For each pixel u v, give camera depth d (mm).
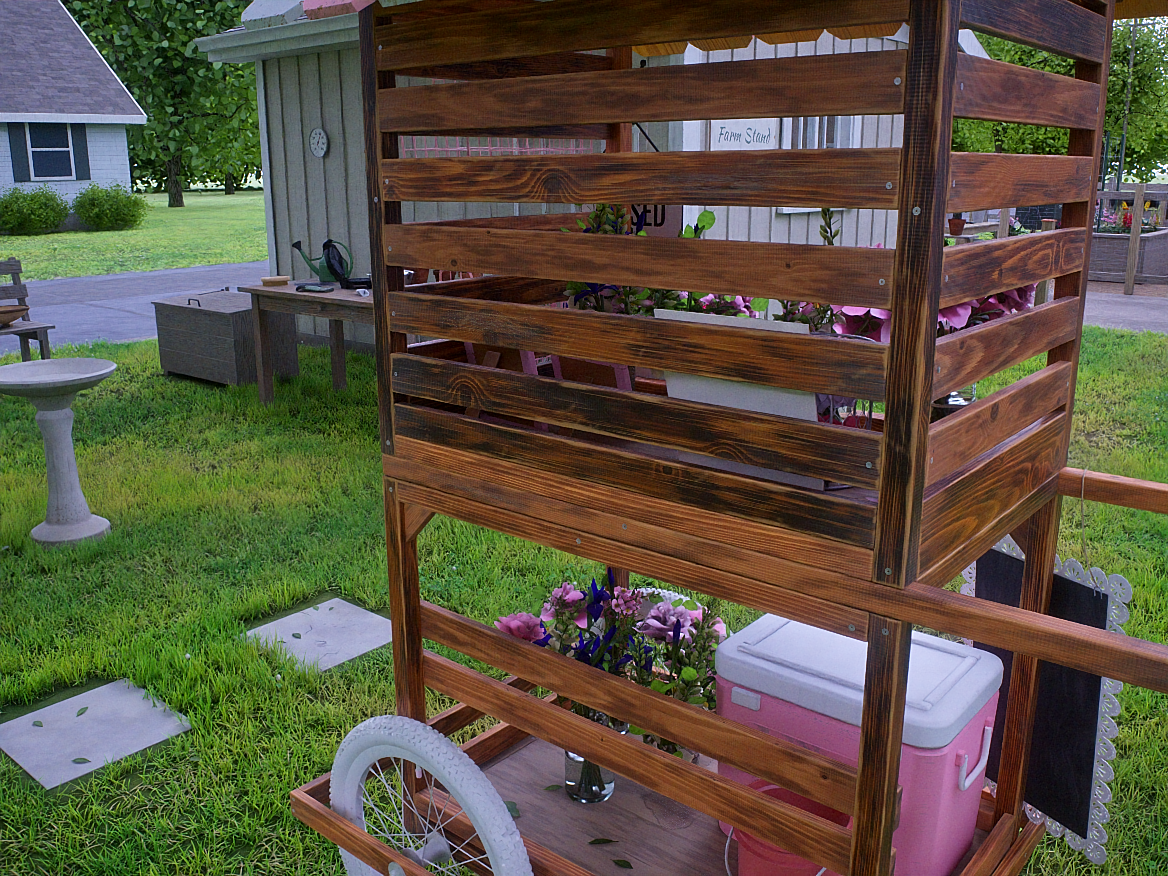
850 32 1813
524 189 1385
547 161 1349
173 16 35693
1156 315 9977
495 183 1417
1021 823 1863
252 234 22222
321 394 6473
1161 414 5946
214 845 2148
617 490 1384
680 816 1834
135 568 3718
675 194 1231
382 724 1755
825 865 1329
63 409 3903
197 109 39894
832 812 1566
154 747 2575
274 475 4811
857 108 1064
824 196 1108
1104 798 1649
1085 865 2052
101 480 4653
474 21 1383
